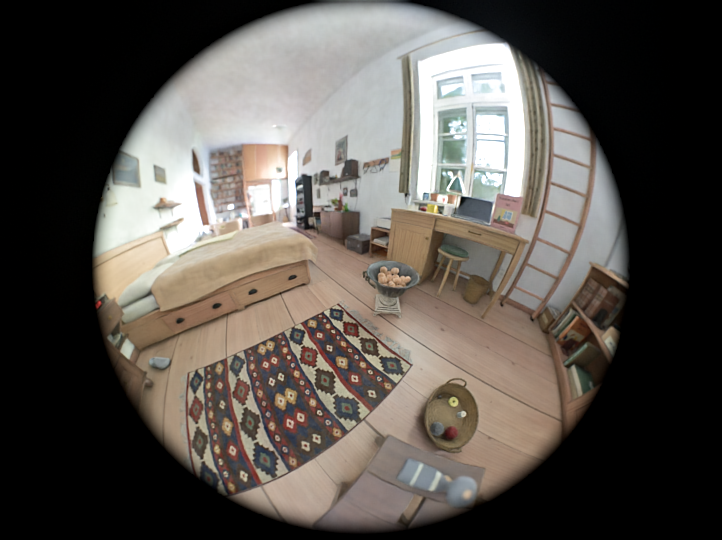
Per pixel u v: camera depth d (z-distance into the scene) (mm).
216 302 678
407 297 1145
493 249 1088
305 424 311
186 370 280
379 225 1651
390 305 940
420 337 764
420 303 1068
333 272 1520
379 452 139
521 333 595
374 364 612
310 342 715
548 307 546
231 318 760
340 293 1182
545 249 553
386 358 644
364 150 1728
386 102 1086
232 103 935
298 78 976
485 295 1108
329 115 1903
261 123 2109
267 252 916
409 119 968
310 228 3533
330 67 848
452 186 876
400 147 1322
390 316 946
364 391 478
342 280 1376
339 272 1524
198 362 368
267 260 925
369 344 730
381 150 1529
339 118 1768
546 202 407
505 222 637
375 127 1409
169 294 376
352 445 254
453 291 1206
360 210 2276
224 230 2013
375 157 1649
